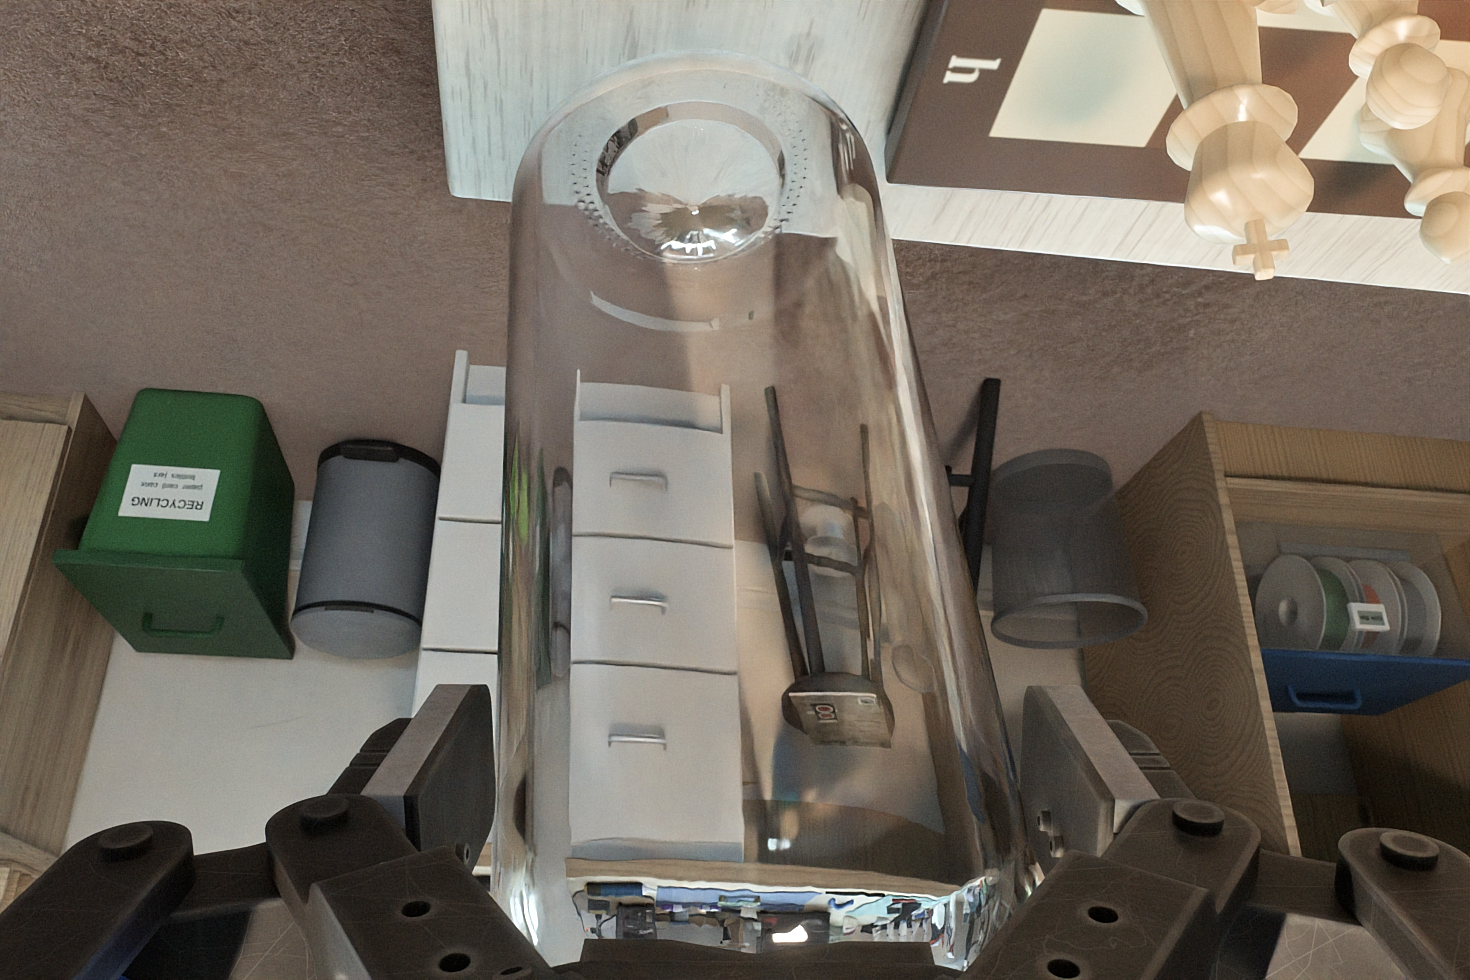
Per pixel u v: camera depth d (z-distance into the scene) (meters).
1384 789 2.234
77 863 0.117
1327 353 1.794
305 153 1.415
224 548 1.789
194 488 1.828
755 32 0.286
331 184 1.465
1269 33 0.268
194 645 2.068
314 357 1.824
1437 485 1.988
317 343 1.789
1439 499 1.939
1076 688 0.162
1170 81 0.281
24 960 0.102
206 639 1.920
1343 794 2.344
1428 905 0.108
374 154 1.416
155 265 1.616
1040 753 0.158
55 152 1.417
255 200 1.493
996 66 0.278
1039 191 0.317
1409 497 1.932
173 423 1.880
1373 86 0.232
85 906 0.110
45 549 1.818
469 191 0.338
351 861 0.117
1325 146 0.301
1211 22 0.223
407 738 0.148
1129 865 0.115
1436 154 0.275
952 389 1.897
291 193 1.481
